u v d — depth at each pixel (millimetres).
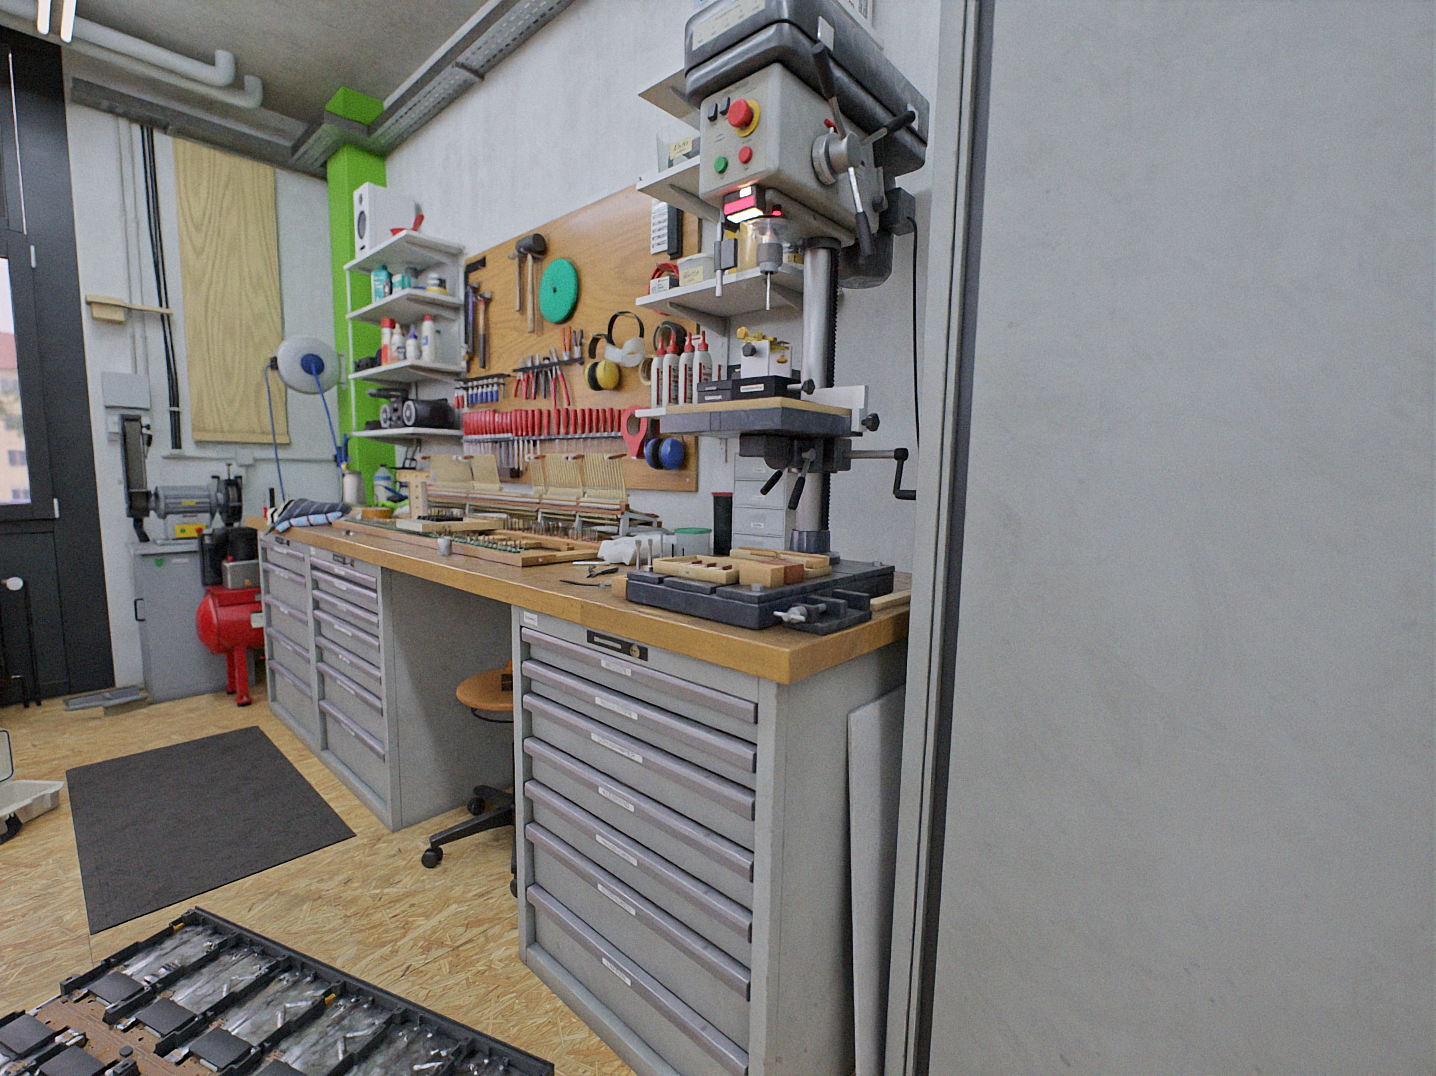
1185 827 796
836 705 1027
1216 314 740
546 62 2363
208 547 2986
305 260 3612
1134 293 793
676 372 1721
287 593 2649
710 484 1956
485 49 2493
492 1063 1057
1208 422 753
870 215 1196
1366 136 647
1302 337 692
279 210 3499
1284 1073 745
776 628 964
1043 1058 934
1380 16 633
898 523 1547
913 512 1519
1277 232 699
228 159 3298
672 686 1043
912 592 1016
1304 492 700
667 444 1934
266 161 3435
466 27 2728
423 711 2001
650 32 1990
